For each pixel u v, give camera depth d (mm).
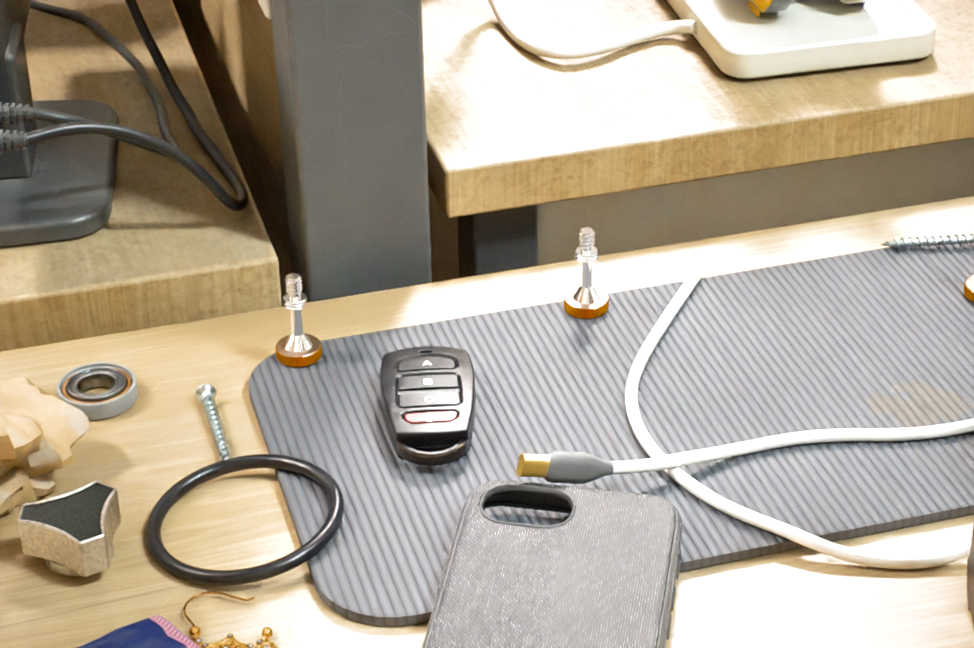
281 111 895
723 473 767
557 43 1005
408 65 866
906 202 1008
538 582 696
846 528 737
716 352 836
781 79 967
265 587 722
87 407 806
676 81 967
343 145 876
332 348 843
